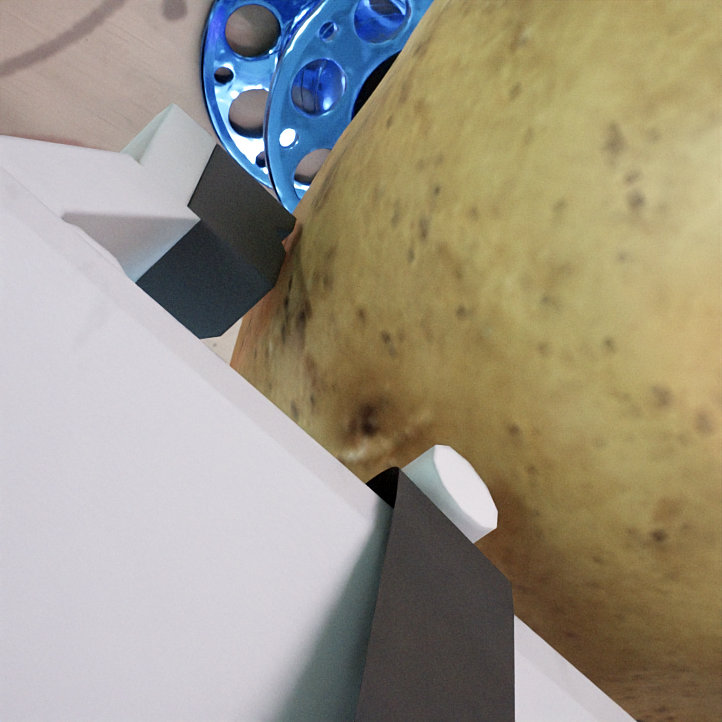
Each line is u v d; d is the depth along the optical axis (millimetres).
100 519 77
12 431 76
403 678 79
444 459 110
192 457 86
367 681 75
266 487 89
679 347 106
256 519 87
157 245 126
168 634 75
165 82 467
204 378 92
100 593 73
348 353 129
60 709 67
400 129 126
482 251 115
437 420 121
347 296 129
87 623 71
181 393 89
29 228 88
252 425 92
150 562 78
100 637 72
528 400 113
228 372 96
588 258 109
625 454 111
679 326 106
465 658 88
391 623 83
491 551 123
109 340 87
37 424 78
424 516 100
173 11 458
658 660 123
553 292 111
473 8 123
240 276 130
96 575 74
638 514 113
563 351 111
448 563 97
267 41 472
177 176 129
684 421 108
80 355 84
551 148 111
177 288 130
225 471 87
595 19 112
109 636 72
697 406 107
